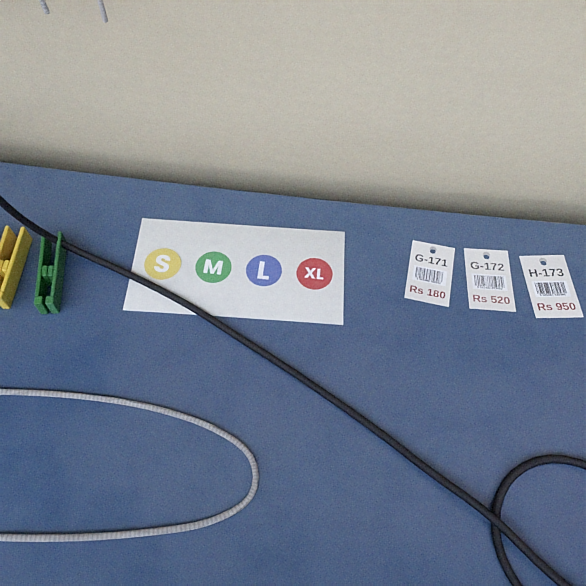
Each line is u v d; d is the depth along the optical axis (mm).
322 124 427
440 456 366
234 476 358
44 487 354
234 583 333
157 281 417
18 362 389
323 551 340
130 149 479
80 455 363
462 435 372
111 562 337
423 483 358
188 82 409
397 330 404
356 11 347
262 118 429
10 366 388
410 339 401
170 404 377
